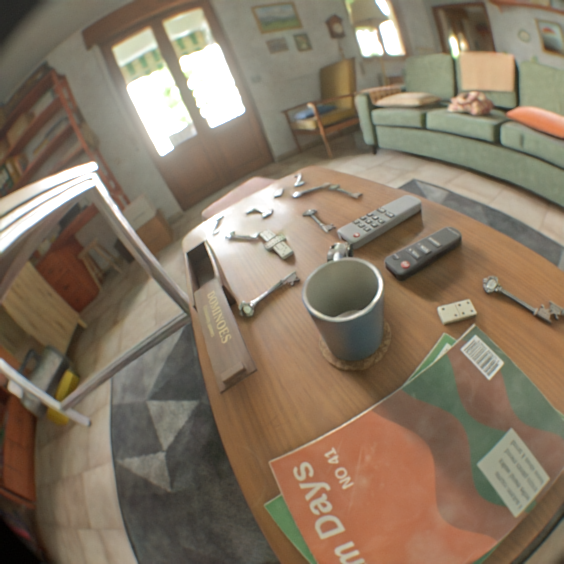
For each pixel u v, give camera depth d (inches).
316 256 16.21
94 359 42.88
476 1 37.71
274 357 11.55
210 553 12.27
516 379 6.27
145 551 10.78
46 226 13.99
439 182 49.70
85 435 26.63
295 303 13.74
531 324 7.70
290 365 10.96
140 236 66.50
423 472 5.58
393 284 12.46
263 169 100.31
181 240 71.89
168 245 73.52
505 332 8.16
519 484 3.45
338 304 11.20
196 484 19.51
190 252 19.79
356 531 4.70
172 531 14.25
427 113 45.07
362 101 58.39
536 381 5.99
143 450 23.70
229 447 8.61
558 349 6.17
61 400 29.70
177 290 26.96
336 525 5.05
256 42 63.67
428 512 4.42
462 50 102.77
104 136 56.51
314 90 88.34
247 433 8.97
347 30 72.91
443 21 79.92
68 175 10.42
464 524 3.47
